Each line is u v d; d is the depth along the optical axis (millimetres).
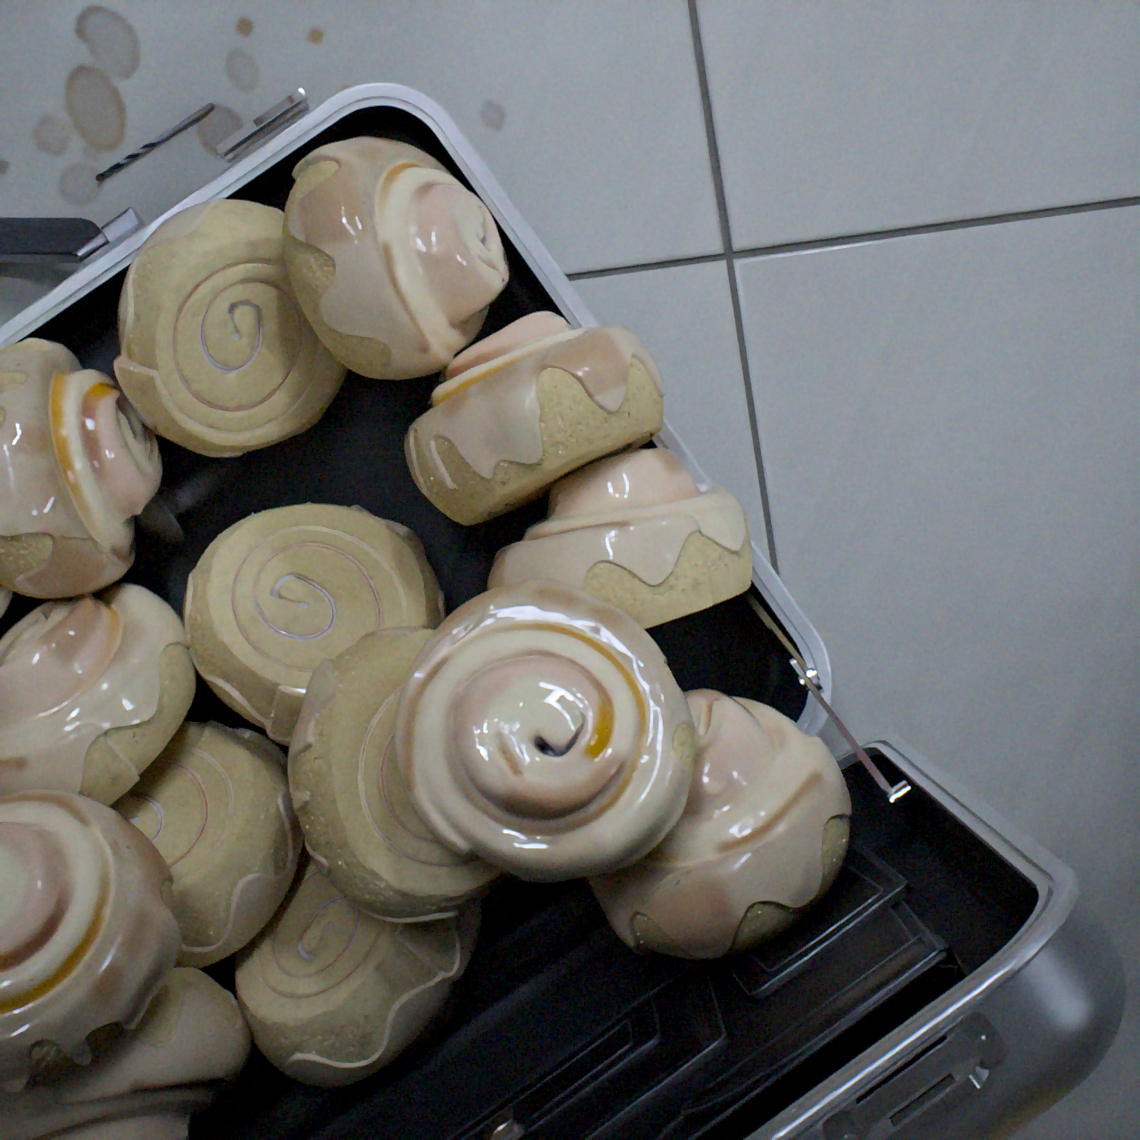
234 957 834
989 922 624
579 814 658
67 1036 674
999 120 869
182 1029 720
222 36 870
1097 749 850
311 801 717
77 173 866
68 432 772
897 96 869
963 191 866
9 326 815
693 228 865
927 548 856
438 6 871
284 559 794
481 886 714
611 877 710
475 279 773
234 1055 736
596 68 870
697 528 735
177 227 788
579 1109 666
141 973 690
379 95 820
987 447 859
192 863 753
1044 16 872
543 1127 674
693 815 701
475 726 661
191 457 849
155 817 774
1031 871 523
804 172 867
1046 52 871
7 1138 713
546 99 869
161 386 779
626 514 736
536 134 867
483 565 845
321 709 726
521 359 743
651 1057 668
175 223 792
